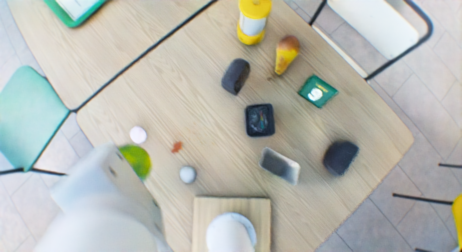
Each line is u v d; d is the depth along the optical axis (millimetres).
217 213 591
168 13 718
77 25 713
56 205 1319
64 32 709
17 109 965
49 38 706
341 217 605
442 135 1400
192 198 615
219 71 682
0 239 1264
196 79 677
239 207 594
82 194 170
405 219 1304
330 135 647
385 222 1303
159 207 266
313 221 604
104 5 726
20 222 1294
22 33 712
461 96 1453
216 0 741
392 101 1442
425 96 1450
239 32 664
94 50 695
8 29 1554
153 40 700
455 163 1364
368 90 672
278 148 640
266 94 669
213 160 634
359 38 1524
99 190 174
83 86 674
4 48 1522
